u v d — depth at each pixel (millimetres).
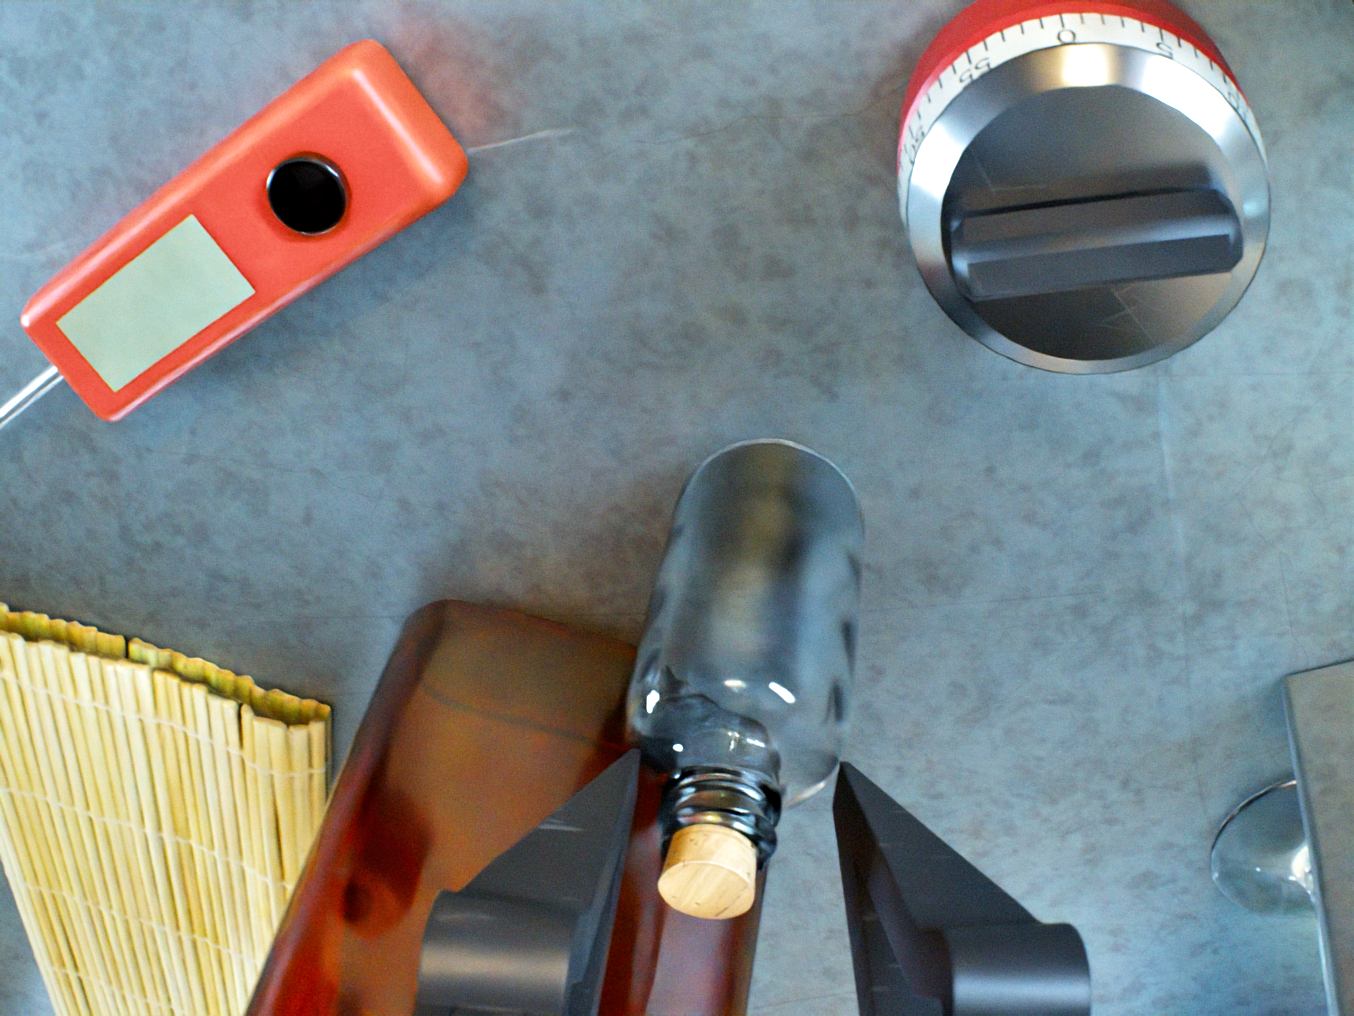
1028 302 230
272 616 350
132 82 267
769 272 276
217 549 339
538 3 249
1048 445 290
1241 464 286
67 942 453
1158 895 369
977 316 233
